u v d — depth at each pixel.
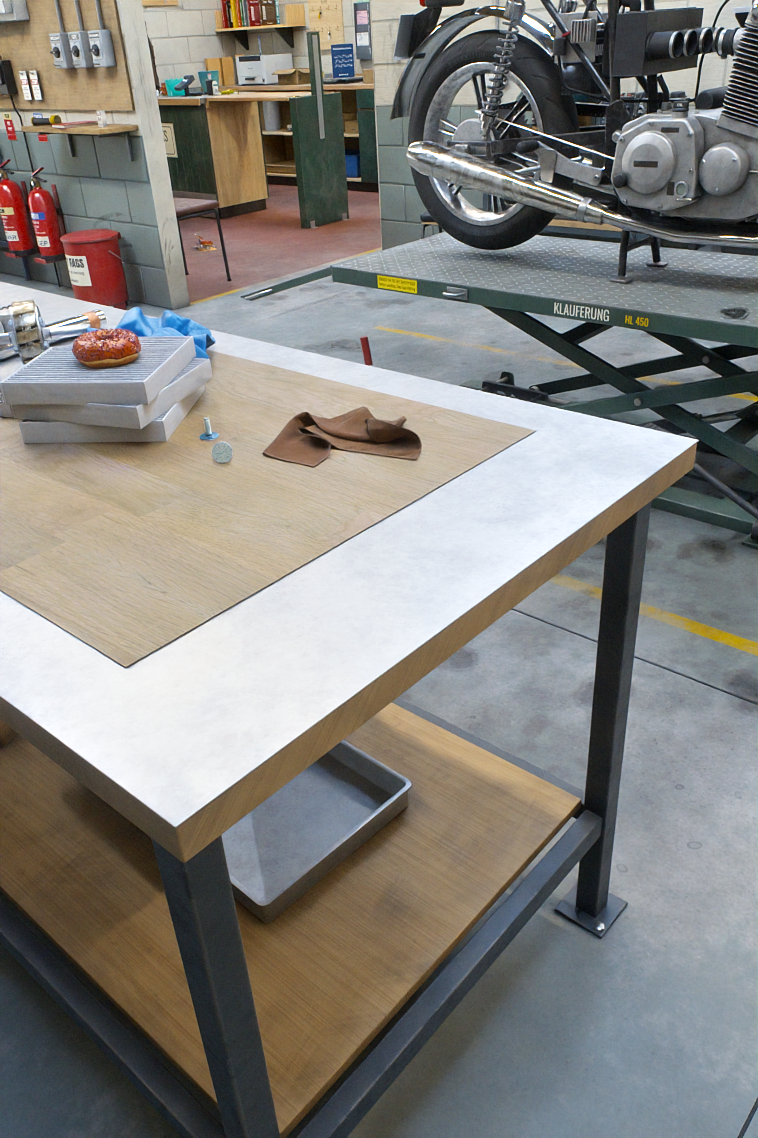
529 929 1.529
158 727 0.698
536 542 0.914
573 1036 1.366
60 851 1.393
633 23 2.390
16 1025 1.432
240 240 6.935
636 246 2.771
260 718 0.700
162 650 0.786
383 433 1.134
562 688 2.075
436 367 4.091
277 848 1.370
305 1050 1.099
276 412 1.268
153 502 1.039
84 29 4.695
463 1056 1.348
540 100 2.752
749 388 2.484
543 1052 1.347
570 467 1.062
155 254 5.121
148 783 0.645
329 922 1.255
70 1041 1.403
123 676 0.757
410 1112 1.283
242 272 5.979
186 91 7.602
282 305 5.188
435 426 1.191
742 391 2.500
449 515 0.975
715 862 1.629
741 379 2.488
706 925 1.518
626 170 2.476
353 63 8.532
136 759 0.668
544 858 1.353
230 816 0.650
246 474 1.092
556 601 2.387
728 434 2.671
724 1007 1.393
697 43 2.476
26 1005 1.460
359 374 1.394
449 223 3.148
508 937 1.265
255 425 1.229
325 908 1.275
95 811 1.462
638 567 1.199
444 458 1.101
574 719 1.980
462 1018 1.399
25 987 1.488
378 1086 1.089
